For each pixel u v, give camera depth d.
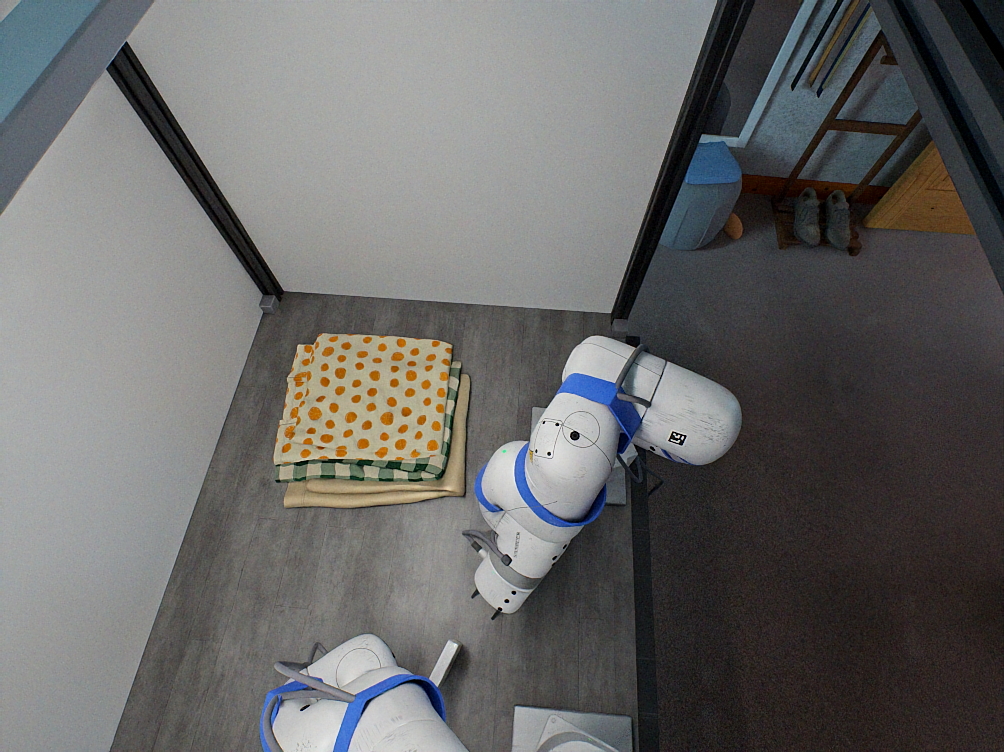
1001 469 1.741
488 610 0.811
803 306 2.052
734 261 2.157
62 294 0.602
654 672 0.774
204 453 0.904
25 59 0.185
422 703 0.395
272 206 0.871
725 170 1.847
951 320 2.021
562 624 0.802
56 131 0.187
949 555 1.612
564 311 1.073
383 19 0.585
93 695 0.690
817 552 1.618
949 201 2.072
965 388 1.883
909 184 2.016
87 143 0.619
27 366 0.565
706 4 0.544
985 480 1.724
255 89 0.677
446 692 0.760
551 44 0.595
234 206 0.879
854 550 1.620
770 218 2.269
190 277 0.831
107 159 0.651
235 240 0.914
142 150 0.708
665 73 0.614
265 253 0.987
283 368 1.012
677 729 1.404
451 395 0.947
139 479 0.750
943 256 2.171
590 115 0.672
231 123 0.728
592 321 1.062
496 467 0.552
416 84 0.653
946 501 1.691
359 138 0.734
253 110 0.706
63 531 0.626
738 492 1.706
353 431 0.929
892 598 1.555
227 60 0.644
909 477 1.729
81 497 0.649
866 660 1.479
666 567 1.598
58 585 0.624
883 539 1.636
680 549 1.623
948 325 2.010
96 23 0.200
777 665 1.474
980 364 1.930
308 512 0.882
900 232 2.232
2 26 0.195
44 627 0.609
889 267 2.143
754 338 1.983
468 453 0.931
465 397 0.963
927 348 1.962
